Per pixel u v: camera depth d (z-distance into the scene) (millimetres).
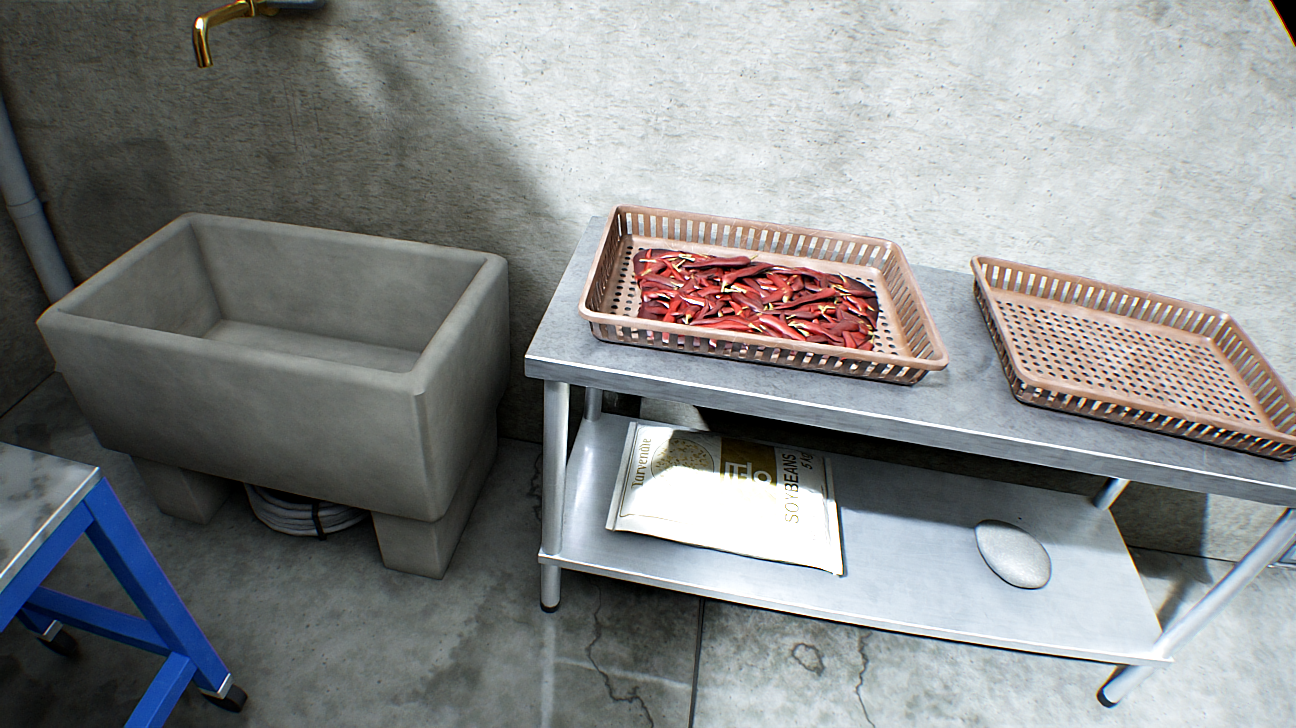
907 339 886
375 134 1157
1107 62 862
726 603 1270
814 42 937
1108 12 821
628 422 1386
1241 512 1309
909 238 1096
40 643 1074
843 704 1122
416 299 1285
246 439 1052
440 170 1179
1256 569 843
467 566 1295
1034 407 809
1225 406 839
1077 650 1022
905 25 897
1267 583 1347
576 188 1153
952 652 1209
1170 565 1389
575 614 1230
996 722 1101
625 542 1146
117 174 1308
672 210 1052
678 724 1081
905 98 960
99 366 1013
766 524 1099
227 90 1148
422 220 1251
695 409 1420
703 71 994
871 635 1232
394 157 1179
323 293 1319
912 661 1192
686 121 1047
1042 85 904
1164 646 998
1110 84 879
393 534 1193
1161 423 797
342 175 1221
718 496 1129
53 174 1337
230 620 1160
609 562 1111
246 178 1261
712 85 1004
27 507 634
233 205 1307
